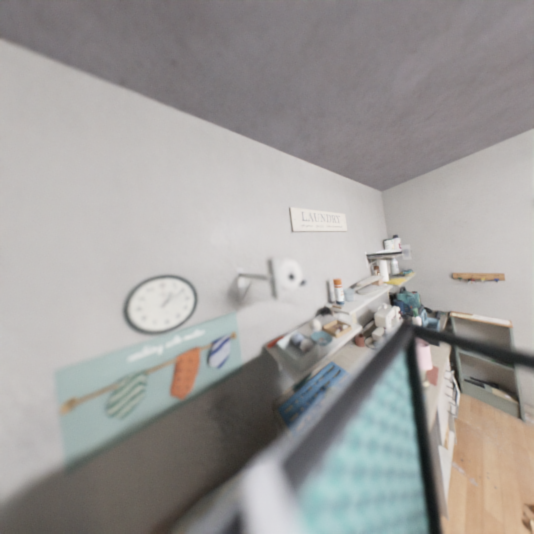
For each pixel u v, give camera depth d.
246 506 0.146
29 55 0.435
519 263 1.211
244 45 0.484
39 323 0.408
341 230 1.317
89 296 0.463
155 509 0.509
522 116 0.964
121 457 0.474
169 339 0.560
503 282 1.284
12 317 0.386
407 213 1.796
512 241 1.226
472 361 1.484
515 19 0.507
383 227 1.949
